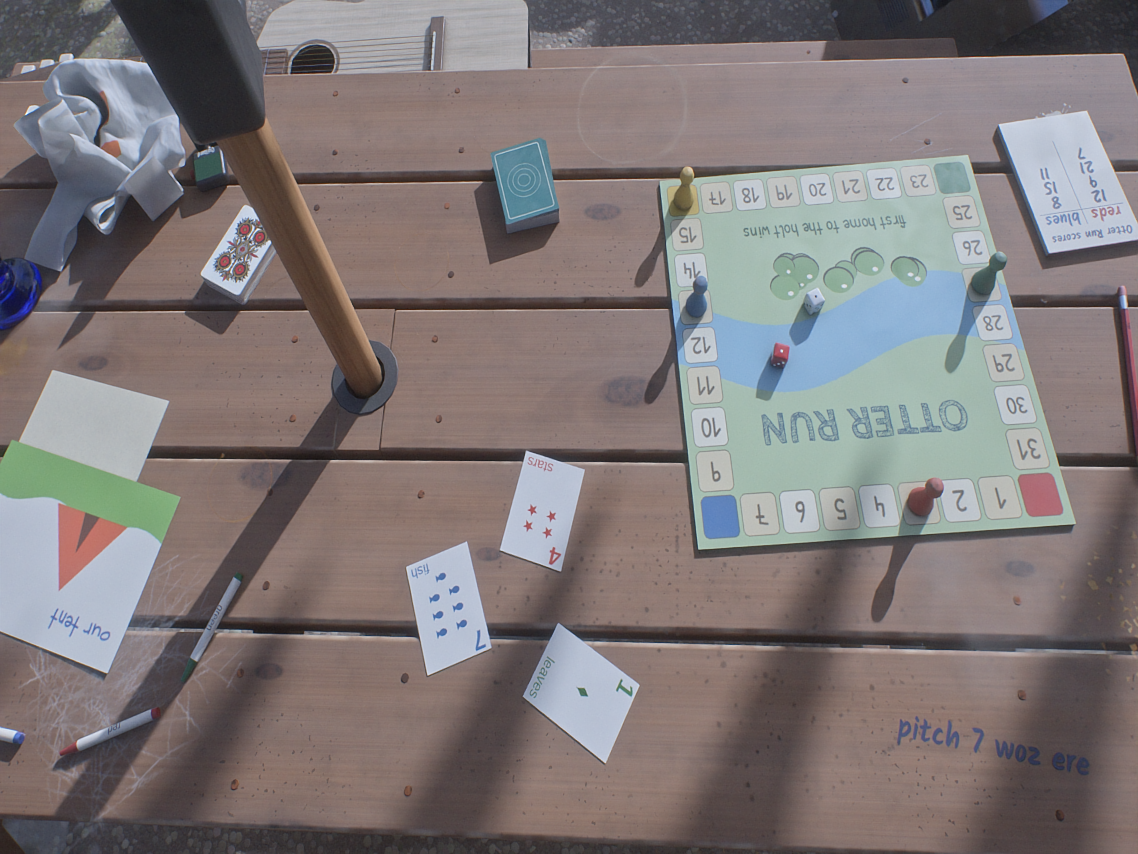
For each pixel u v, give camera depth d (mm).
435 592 697
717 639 694
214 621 691
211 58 432
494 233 838
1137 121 843
